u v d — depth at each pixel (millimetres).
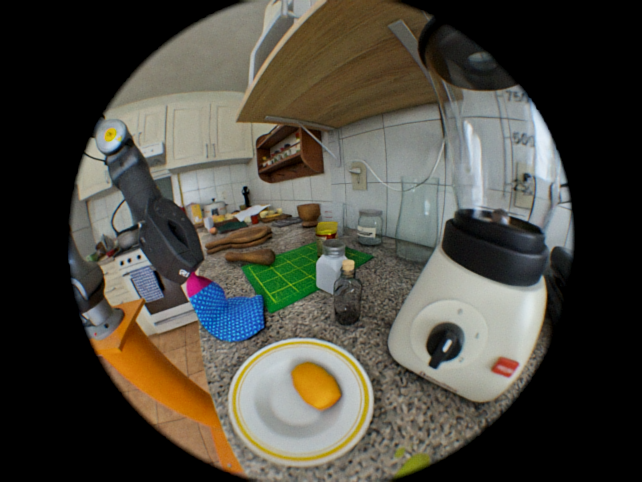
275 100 312
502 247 67
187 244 177
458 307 88
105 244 651
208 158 1172
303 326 216
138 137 617
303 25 88
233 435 61
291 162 837
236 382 110
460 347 71
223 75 907
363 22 79
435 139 326
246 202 1738
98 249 522
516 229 60
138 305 189
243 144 1355
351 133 539
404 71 182
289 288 307
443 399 79
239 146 1333
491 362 55
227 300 267
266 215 1115
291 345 164
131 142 120
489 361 56
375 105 360
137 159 129
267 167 955
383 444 56
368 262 392
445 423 54
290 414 92
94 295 84
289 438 63
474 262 89
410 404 88
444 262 117
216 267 412
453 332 78
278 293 292
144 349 155
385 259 397
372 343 176
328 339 191
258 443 53
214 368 134
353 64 185
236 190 1710
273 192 1262
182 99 922
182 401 176
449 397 78
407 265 355
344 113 431
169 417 276
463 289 90
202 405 226
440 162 341
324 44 132
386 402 98
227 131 1203
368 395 98
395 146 430
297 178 930
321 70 207
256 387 111
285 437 64
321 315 236
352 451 55
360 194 605
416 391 100
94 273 99
